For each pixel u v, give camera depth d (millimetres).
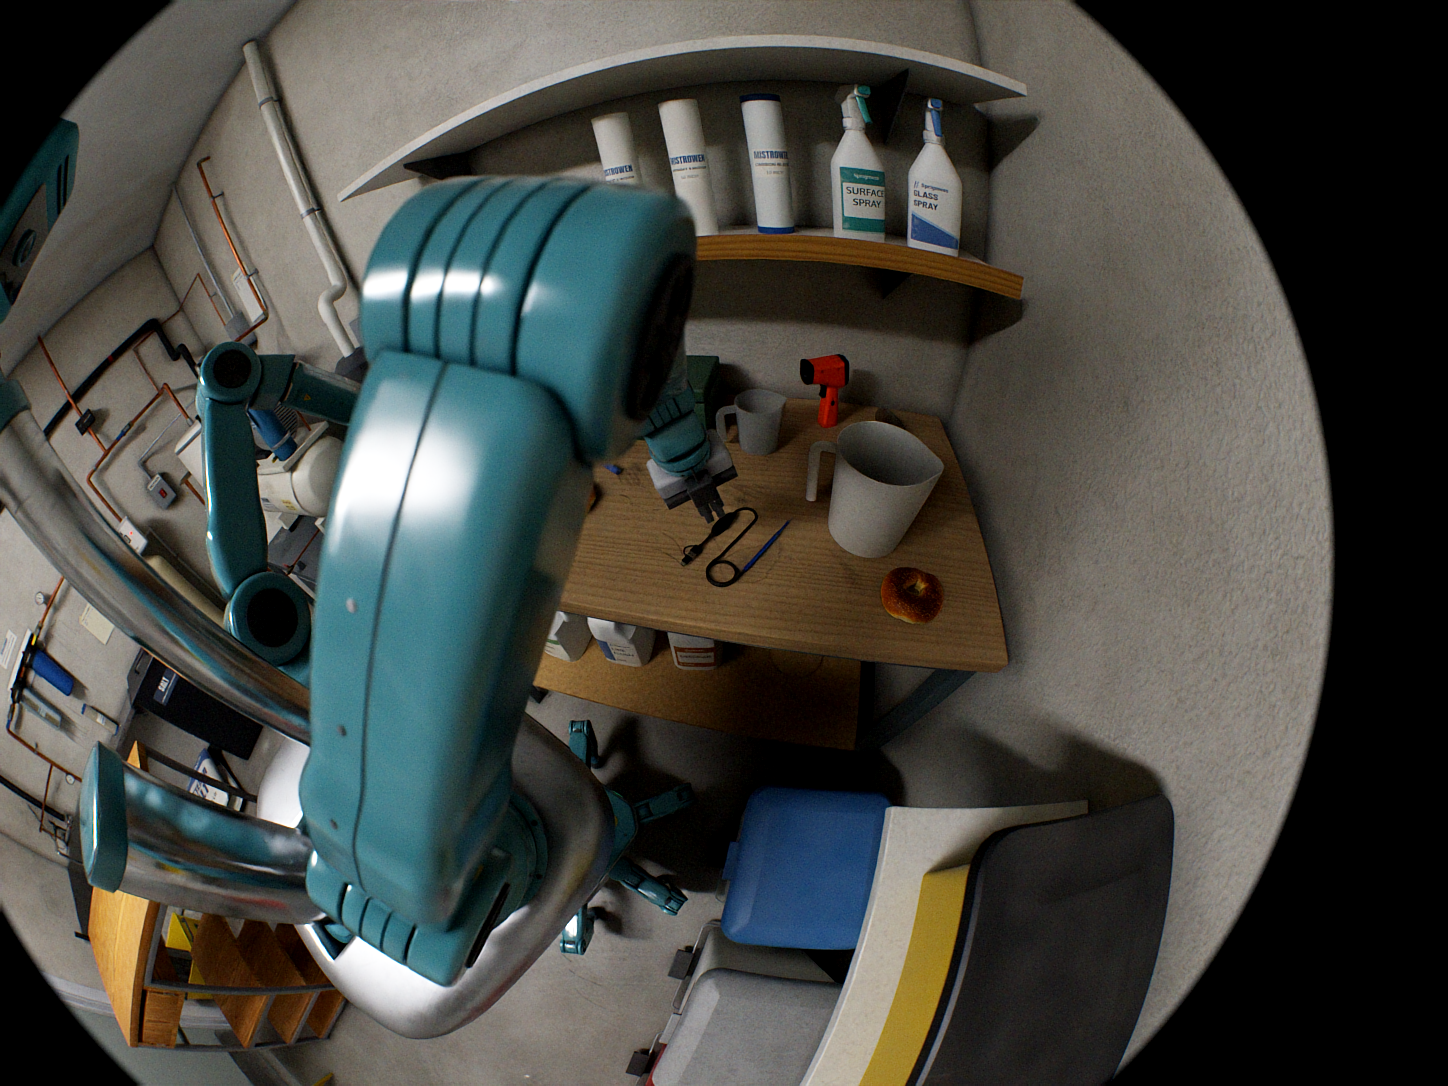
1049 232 221
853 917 476
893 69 184
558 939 929
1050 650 331
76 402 584
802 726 1041
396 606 102
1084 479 278
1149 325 111
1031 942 76
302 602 390
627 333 85
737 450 783
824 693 1082
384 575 101
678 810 997
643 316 91
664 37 310
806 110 368
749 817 667
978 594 478
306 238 765
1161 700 119
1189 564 105
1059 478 334
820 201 506
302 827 370
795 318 719
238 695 205
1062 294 247
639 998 763
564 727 1415
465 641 101
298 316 1033
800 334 743
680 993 756
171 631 154
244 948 630
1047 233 226
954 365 634
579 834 340
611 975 829
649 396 124
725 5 225
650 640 1273
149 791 148
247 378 341
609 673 1281
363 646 105
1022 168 205
